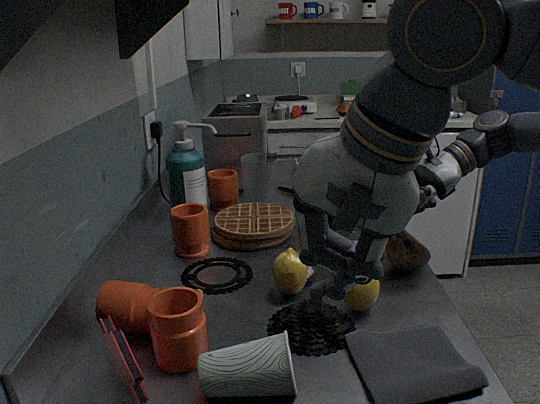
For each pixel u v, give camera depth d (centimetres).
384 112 25.8
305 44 248.9
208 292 74.4
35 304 53.5
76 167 67.0
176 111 137.9
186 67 153.7
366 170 28.7
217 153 116.9
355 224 29.6
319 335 60.6
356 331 61.4
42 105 56.3
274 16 243.3
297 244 91.2
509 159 225.4
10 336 47.4
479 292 225.8
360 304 65.3
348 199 28.6
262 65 253.6
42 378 51.3
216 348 61.1
